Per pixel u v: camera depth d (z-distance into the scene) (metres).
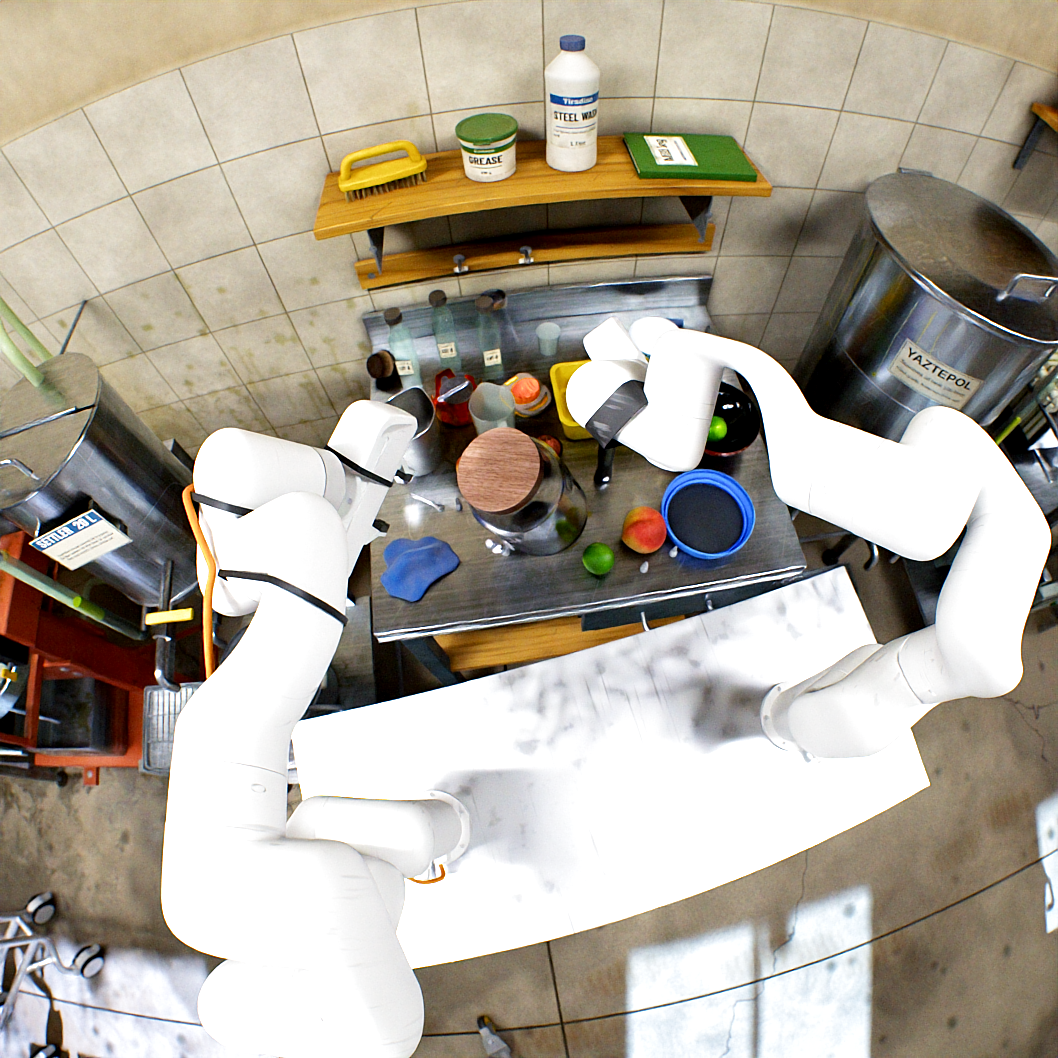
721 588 1.064
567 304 1.290
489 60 0.757
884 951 1.382
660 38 0.747
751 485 1.123
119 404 0.692
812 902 1.479
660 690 0.949
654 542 1.008
